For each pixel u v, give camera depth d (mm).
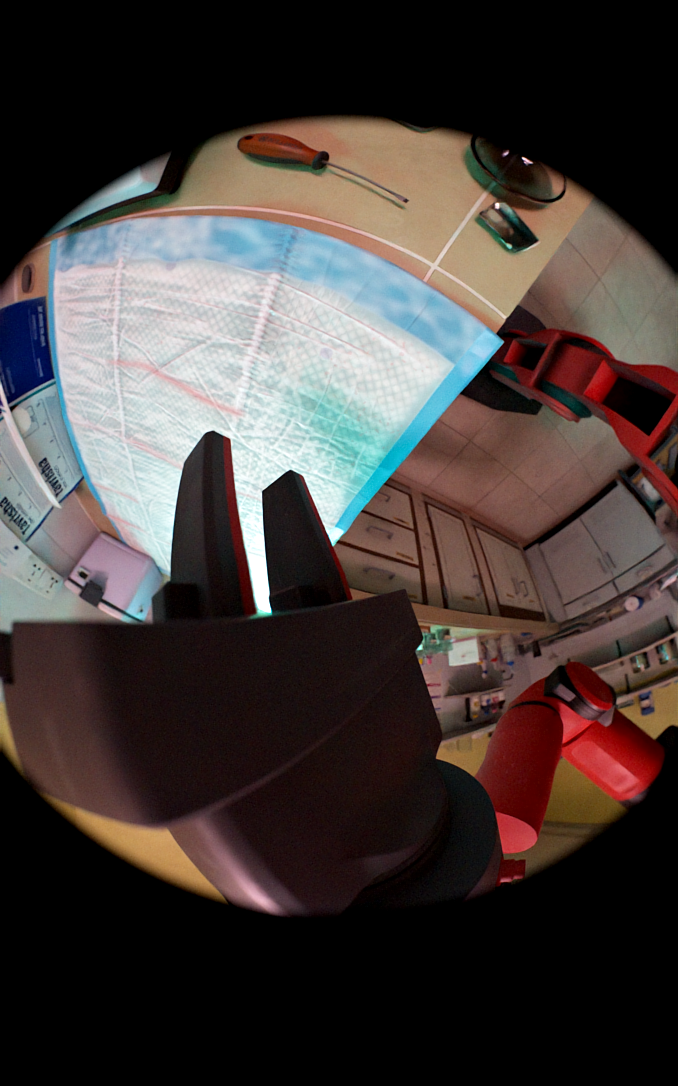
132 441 222
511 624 872
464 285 98
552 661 1277
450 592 908
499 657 1322
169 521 368
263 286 109
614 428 176
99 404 176
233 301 117
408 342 142
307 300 120
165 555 485
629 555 741
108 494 320
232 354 154
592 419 752
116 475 281
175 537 54
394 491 1220
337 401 189
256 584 538
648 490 679
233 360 158
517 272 74
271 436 222
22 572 180
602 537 973
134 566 477
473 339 128
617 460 864
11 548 121
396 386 173
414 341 141
